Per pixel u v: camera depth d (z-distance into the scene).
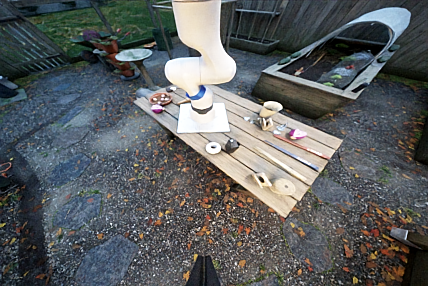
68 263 0.911
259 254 0.900
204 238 0.962
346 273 0.826
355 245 0.906
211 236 0.973
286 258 0.880
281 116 0.709
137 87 2.326
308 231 0.961
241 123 0.689
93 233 1.011
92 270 0.879
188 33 0.279
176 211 1.085
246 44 3.018
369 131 1.511
